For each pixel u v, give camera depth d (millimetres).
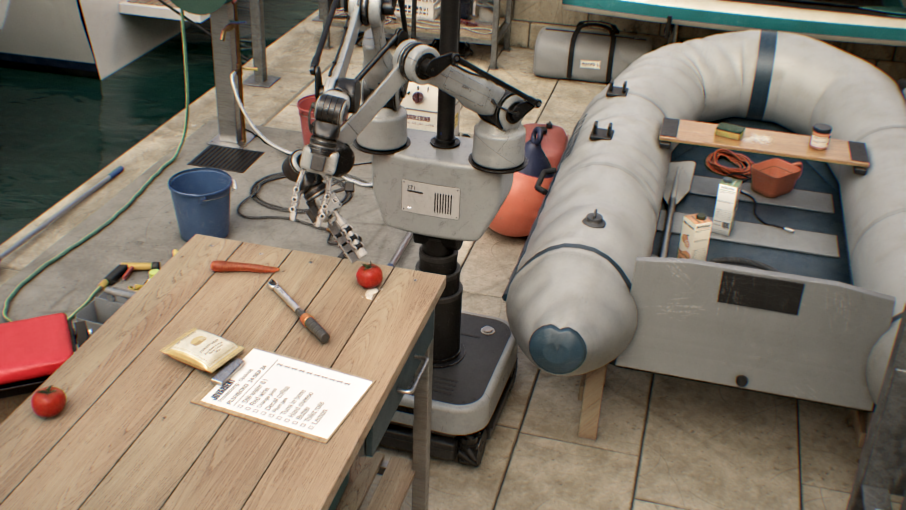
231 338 2393
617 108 4050
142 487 1956
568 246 3056
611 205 3371
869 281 3179
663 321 3060
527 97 2871
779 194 4208
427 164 3007
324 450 2063
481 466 3311
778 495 3236
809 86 4437
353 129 2658
